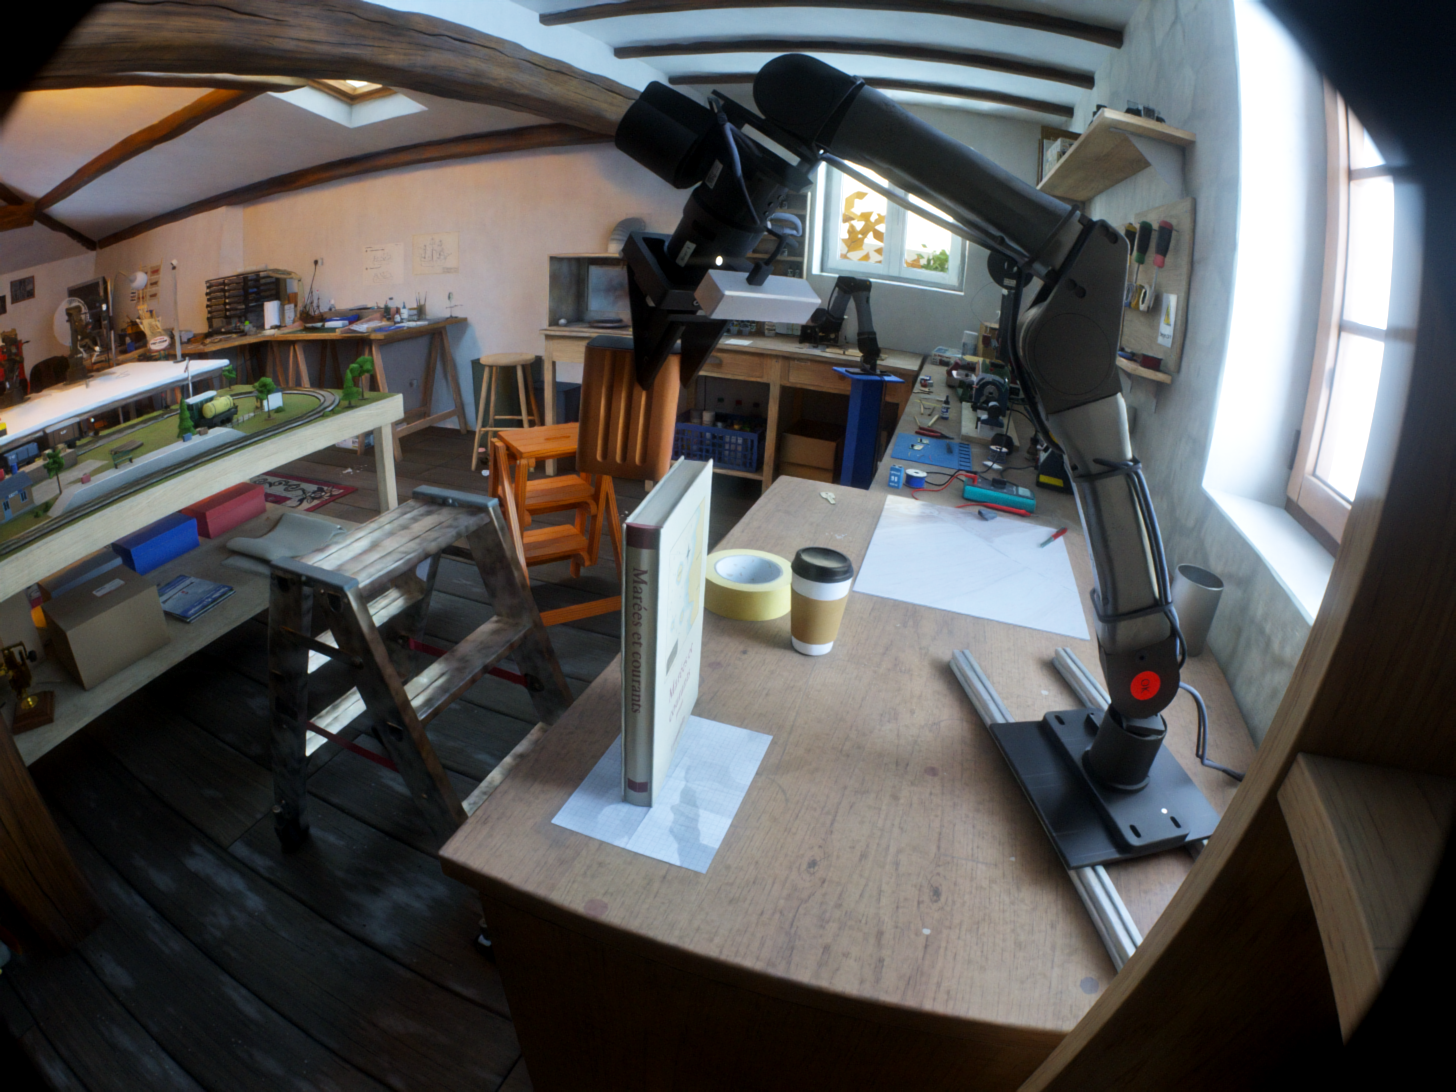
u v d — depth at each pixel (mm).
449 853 499
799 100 410
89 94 2307
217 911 1249
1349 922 112
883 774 603
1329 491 748
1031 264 402
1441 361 110
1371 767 159
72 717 1321
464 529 1308
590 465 615
